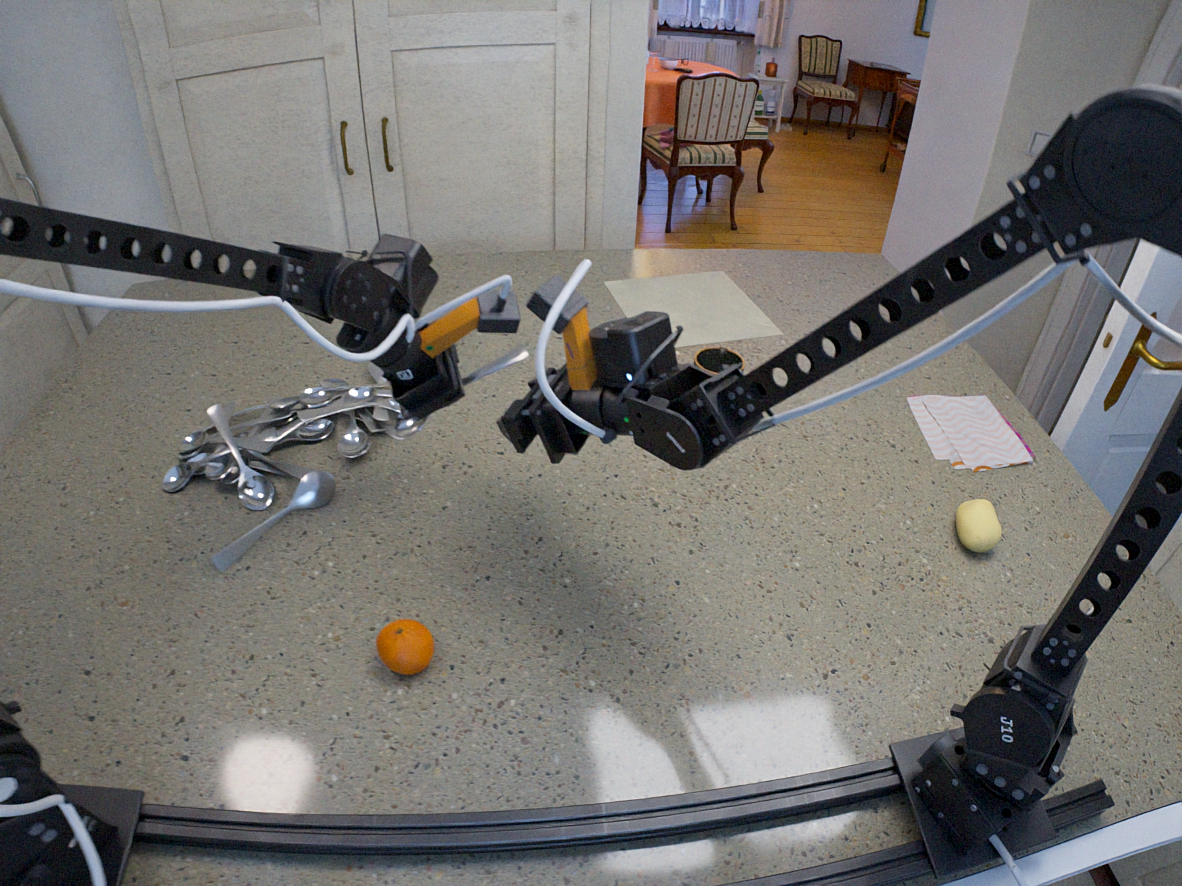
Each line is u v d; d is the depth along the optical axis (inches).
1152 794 21.26
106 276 59.28
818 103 237.14
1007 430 38.91
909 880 19.82
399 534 31.77
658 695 25.84
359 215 56.65
